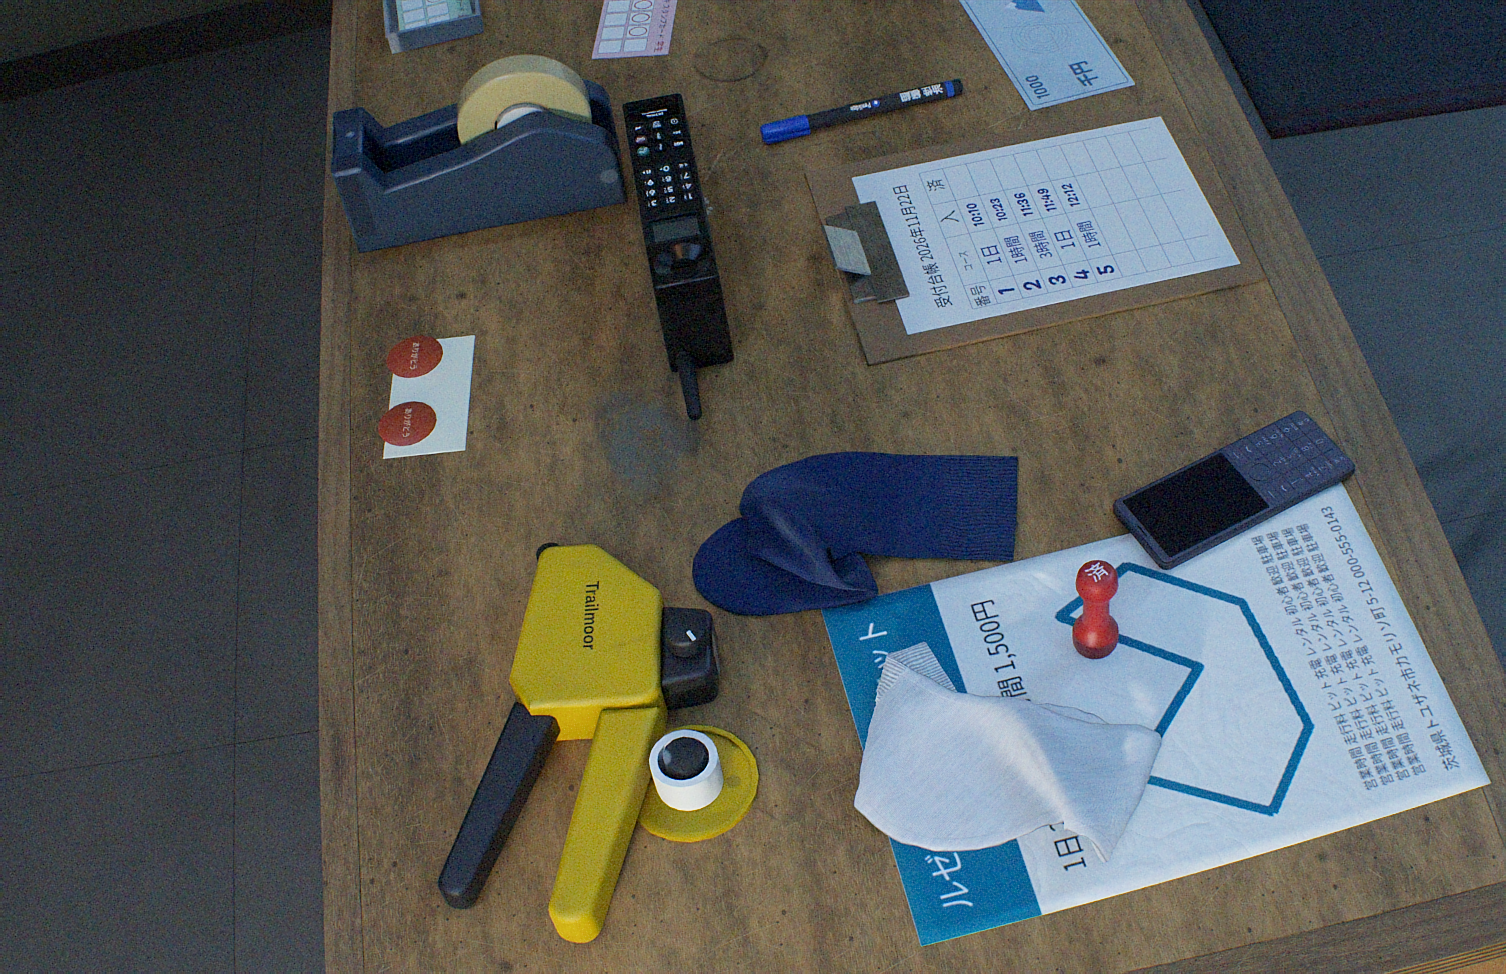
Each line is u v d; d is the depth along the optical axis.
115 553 2.370
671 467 1.138
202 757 2.154
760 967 0.924
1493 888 0.901
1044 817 0.957
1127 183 1.250
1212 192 1.238
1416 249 2.471
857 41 1.382
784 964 0.924
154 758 2.159
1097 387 1.143
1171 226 1.220
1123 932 0.914
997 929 0.923
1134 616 1.034
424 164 1.258
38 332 2.659
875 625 1.049
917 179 1.273
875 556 1.080
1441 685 0.981
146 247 2.750
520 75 1.230
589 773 0.970
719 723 1.020
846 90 1.346
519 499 1.135
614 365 1.197
